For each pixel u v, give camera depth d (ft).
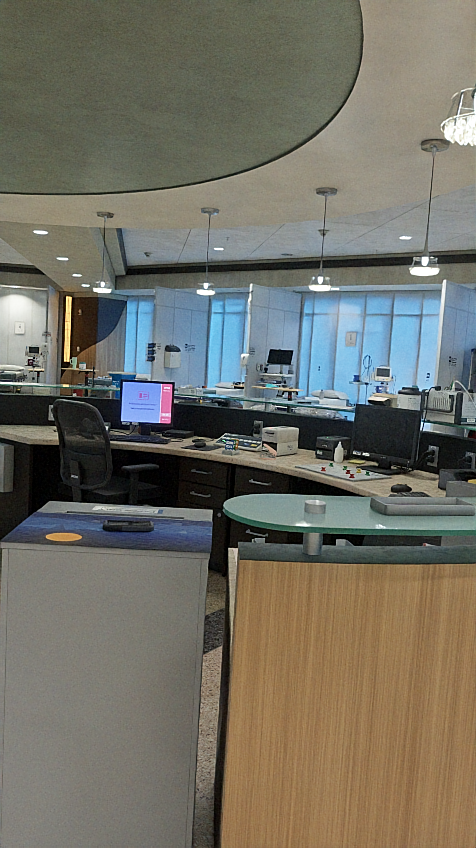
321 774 4.291
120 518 6.014
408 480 11.700
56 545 5.117
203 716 8.314
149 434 15.410
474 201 25.939
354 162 10.984
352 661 4.234
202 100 8.813
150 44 7.297
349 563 4.163
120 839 5.365
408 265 38.485
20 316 57.165
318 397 43.276
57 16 6.801
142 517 6.109
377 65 7.382
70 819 5.341
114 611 5.177
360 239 35.240
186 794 5.338
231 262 46.030
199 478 13.798
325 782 4.299
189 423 16.335
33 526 5.577
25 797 5.315
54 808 5.329
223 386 47.786
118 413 16.643
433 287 39.192
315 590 4.158
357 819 4.357
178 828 5.365
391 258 38.849
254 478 13.026
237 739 4.227
